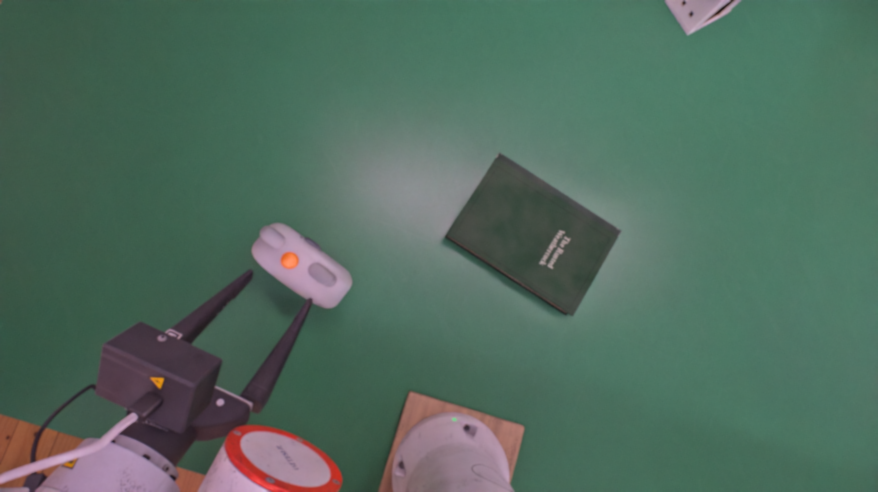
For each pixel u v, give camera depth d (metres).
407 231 0.601
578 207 0.596
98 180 0.580
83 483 0.274
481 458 0.452
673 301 0.615
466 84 0.637
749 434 0.597
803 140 0.665
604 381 0.593
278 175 0.599
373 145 0.614
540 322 0.597
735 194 0.644
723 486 0.585
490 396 0.579
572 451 0.577
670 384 0.599
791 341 0.620
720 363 0.608
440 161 0.618
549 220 0.591
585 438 0.580
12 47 0.596
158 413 0.286
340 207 0.599
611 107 0.649
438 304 0.590
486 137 0.628
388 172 0.610
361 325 0.579
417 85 0.631
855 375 0.620
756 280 0.628
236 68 0.615
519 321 0.595
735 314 0.619
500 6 0.658
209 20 0.622
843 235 0.648
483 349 0.587
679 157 0.646
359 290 0.585
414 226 0.603
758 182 0.650
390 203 0.605
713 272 0.625
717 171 0.647
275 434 0.299
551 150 0.633
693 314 0.615
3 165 0.574
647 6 0.677
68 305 0.556
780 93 0.673
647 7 0.677
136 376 0.278
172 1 0.622
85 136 0.587
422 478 0.433
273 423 0.555
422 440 0.512
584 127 0.641
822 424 0.606
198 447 0.544
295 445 0.298
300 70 0.622
